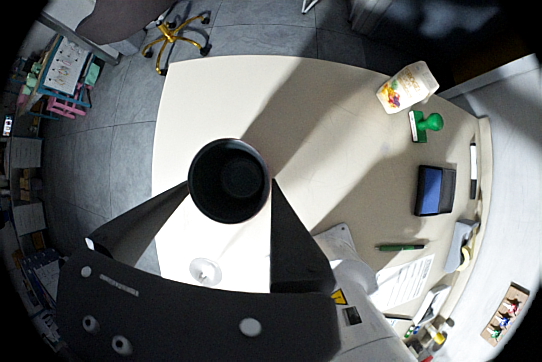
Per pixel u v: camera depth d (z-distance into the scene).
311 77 0.236
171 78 0.235
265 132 0.239
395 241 0.246
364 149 0.241
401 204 0.244
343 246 0.209
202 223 0.243
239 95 0.237
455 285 0.250
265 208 0.243
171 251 0.245
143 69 1.005
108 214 1.046
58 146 1.013
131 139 1.026
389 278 0.248
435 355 0.168
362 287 0.155
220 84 0.236
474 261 0.214
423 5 0.445
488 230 0.199
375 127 0.240
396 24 0.736
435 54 0.841
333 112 0.239
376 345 0.067
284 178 0.241
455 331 0.162
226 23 0.999
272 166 0.241
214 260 0.245
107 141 1.024
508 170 0.151
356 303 0.119
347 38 1.008
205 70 0.235
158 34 0.992
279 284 0.058
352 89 0.237
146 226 0.092
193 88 0.236
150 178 1.038
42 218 0.936
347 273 0.168
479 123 0.236
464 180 0.244
